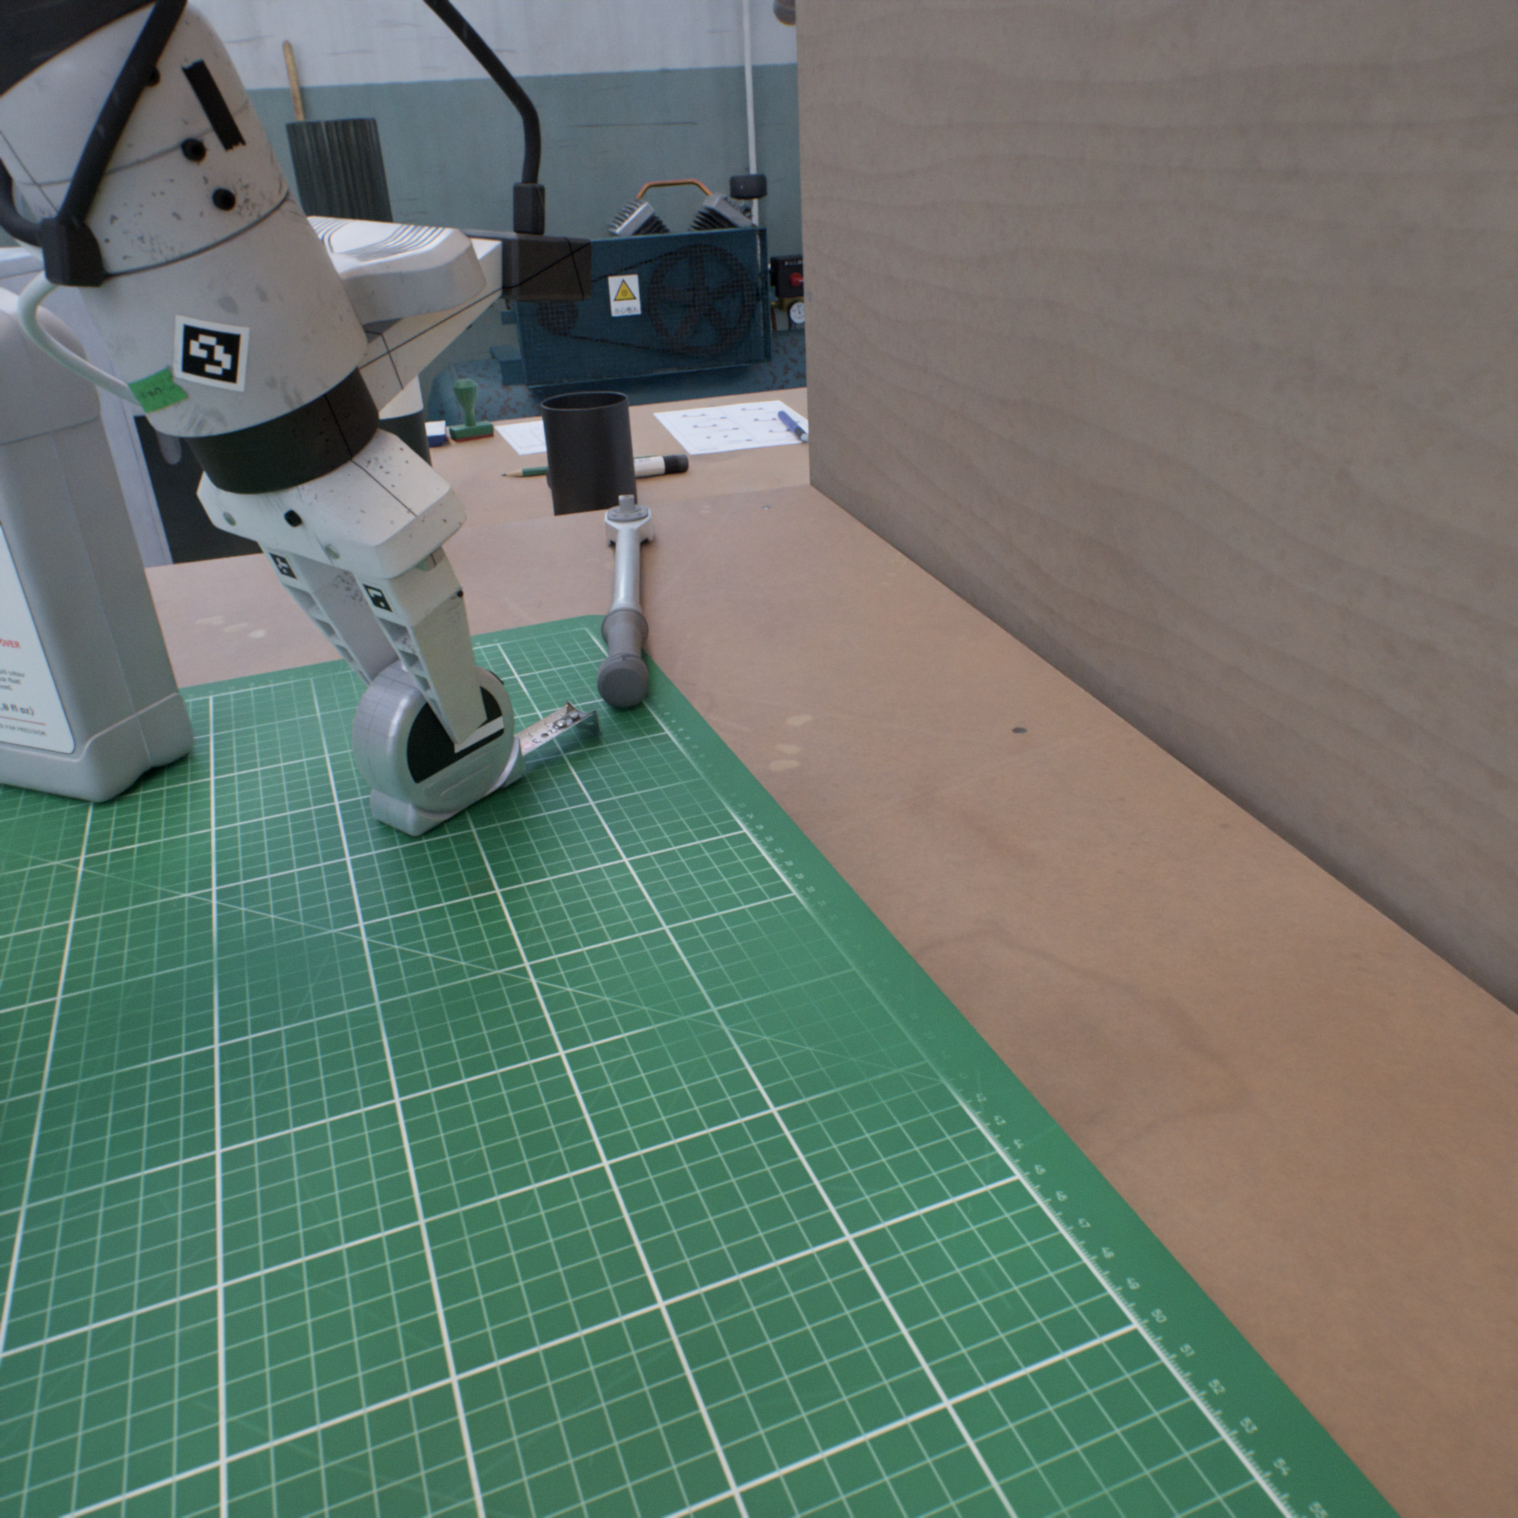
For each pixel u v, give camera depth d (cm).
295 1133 36.2
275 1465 27.2
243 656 70.8
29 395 48.6
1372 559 42.9
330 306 39.1
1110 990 40.6
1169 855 47.6
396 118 321.8
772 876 47.1
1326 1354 28.6
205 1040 40.2
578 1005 40.8
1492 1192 32.5
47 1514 26.4
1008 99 61.0
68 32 32.1
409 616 44.5
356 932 45.2
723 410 141.9
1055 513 63.5
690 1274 31.1
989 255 65.6
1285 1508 25.2
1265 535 48.1
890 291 78.9
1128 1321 29.3
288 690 65.3
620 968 42.4
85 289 36.7
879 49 74.3
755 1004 40.4
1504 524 37.5
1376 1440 26.7
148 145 33.6
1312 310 43.6
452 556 85.5
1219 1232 31.8
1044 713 59.1
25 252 212.9
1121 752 55.2
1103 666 61.5
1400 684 42.7
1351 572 44.0
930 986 40.7
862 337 84.8
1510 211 35.5
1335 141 41.3
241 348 37.3
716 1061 38.0
